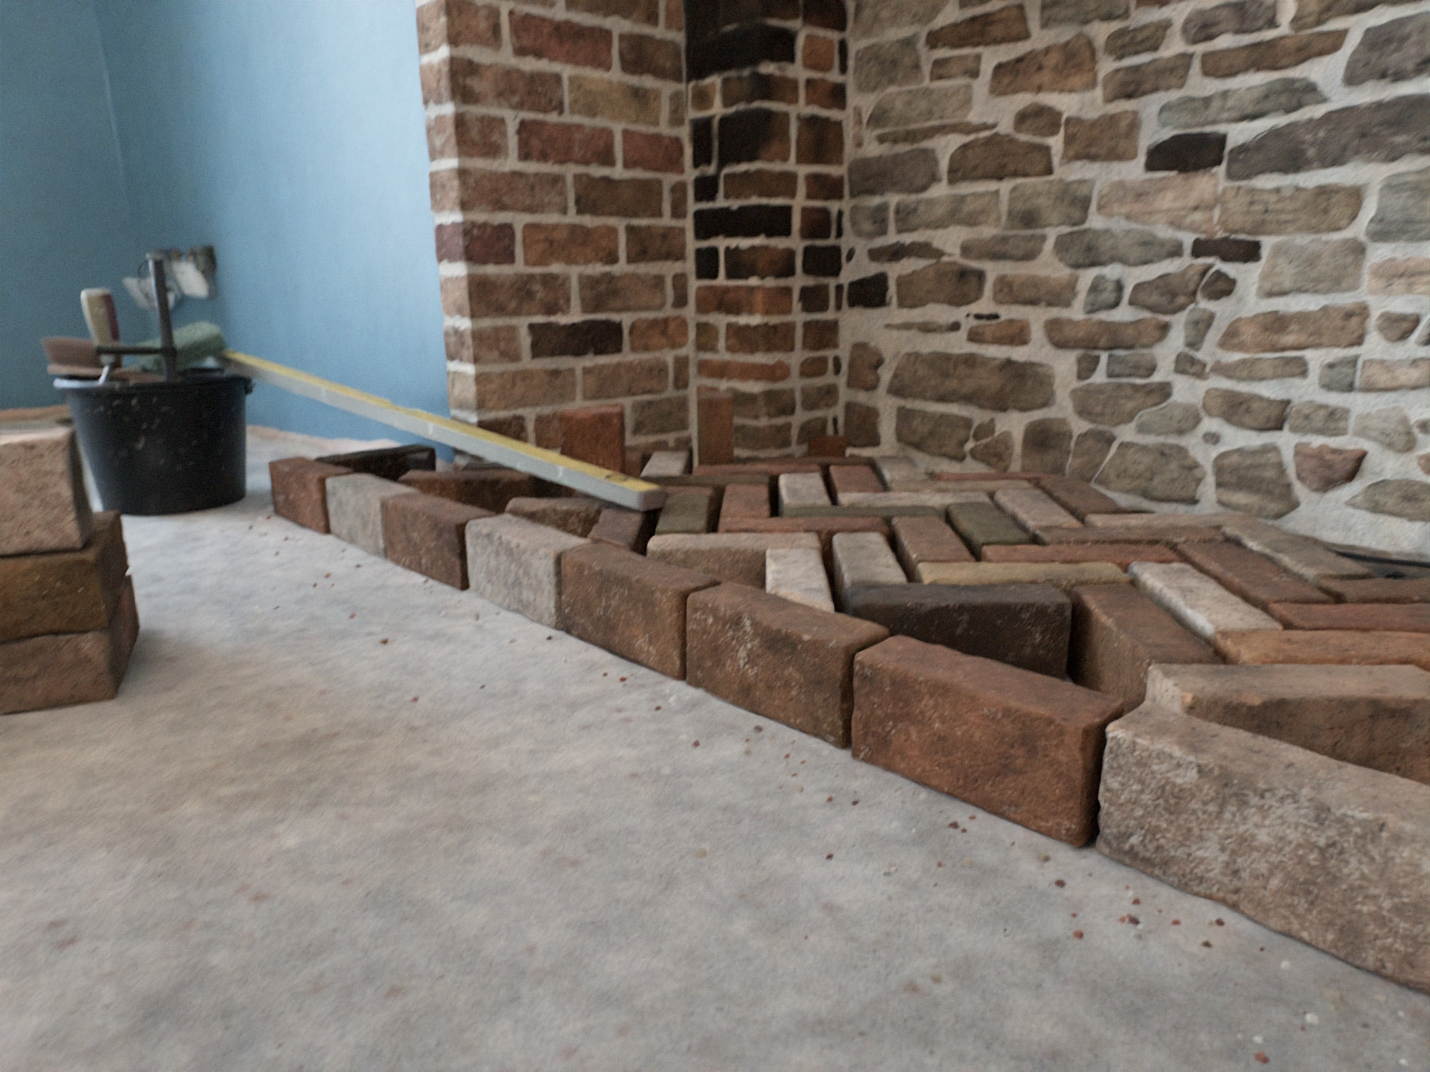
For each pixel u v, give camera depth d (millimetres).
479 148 1833
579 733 1000
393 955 679
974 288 1984
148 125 3056
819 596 1068
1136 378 1790
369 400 1779
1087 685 1049
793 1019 615
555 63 1908
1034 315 1910
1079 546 1247
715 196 2125
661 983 648
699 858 784
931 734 865
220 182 2723
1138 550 1229
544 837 816
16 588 1038
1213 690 816
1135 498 1830
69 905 742
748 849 795
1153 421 1772
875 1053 588
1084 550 1229
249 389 2017
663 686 1110
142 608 1404
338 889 753
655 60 2057
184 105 2807
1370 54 1459
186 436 1922
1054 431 1910
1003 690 824
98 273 3321
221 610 1390
